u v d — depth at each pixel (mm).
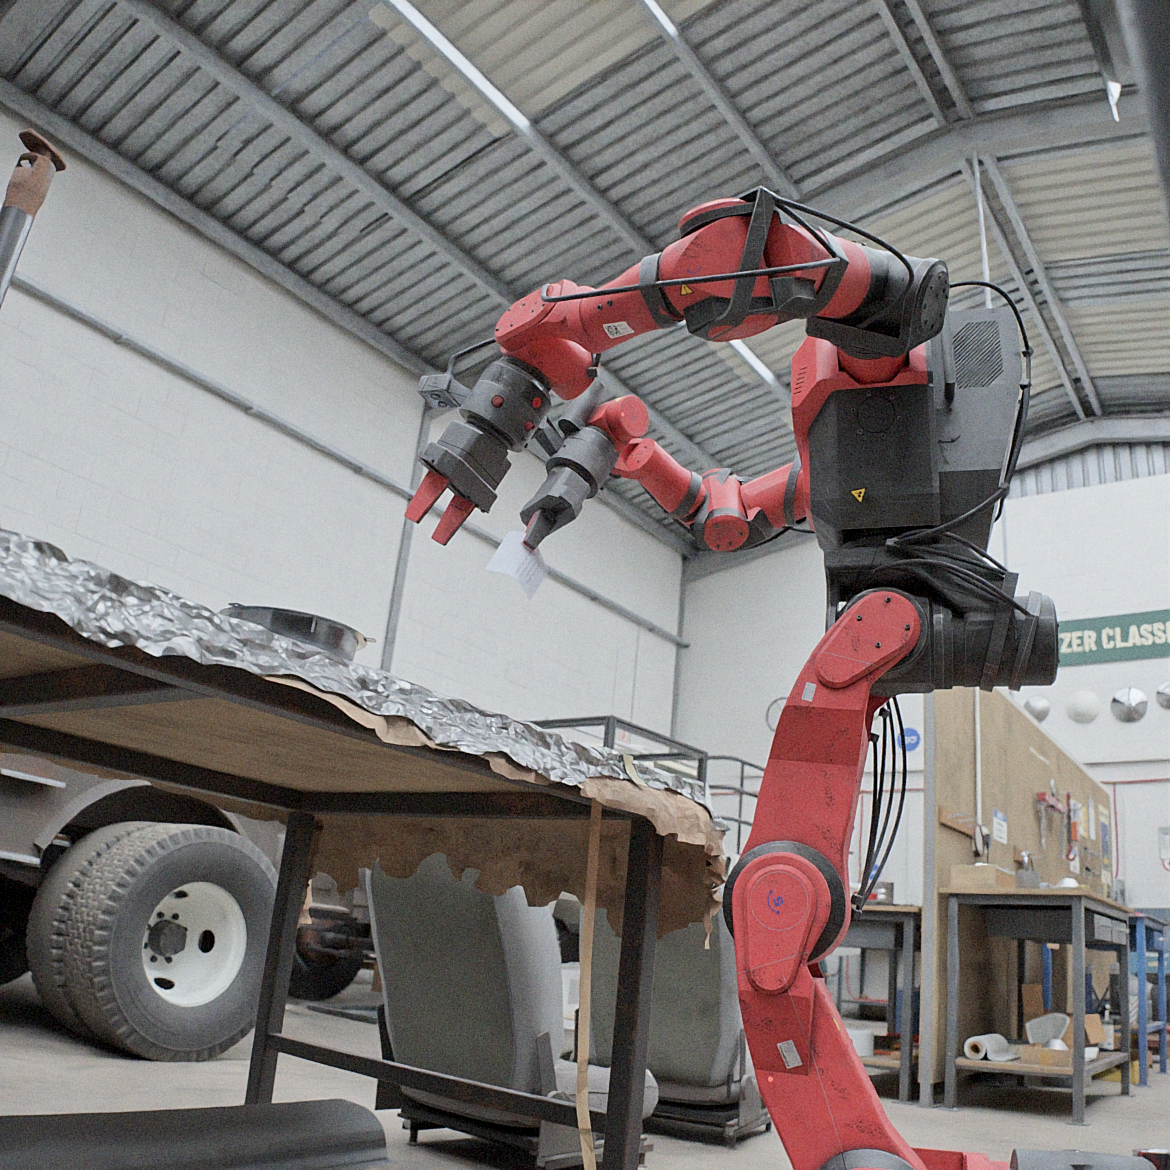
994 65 6624
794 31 6525
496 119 7134
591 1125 1407
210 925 3523
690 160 7577
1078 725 9840
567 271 8585
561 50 6634
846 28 6545
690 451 11013
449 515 1188
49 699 1128
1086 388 10078
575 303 1103
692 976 2837
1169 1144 3060
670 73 6813
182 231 7692
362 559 8848
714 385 10160
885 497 1244
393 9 6083
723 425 10809
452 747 1093
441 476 1136
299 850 1988
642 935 1458
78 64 6391
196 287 7751
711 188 7838
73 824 3548
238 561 7794
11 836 3140
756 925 1112
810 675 1214
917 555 1231
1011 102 6909
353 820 2064
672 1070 2804
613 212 7925
